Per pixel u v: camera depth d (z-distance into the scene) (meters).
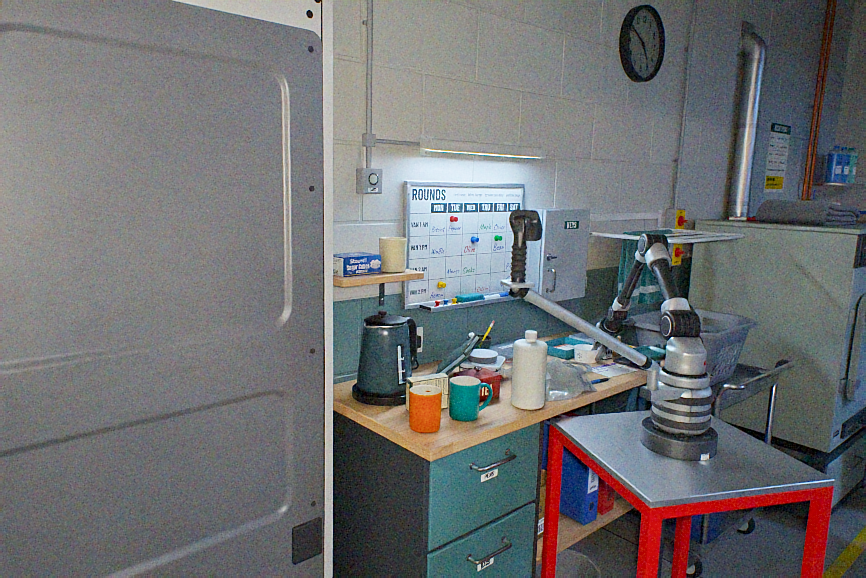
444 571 1.518
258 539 1.440
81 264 1.121
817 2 3.777
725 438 1.600
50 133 1.062
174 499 1.301
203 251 1.267
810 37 3.786
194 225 1.248
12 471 1.095
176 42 1.168
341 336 1.817
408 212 1.893
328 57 1.401
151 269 1.204
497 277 2.210
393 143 1.820
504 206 2.181
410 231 1.915
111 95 1.116
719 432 1.638
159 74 1.165
